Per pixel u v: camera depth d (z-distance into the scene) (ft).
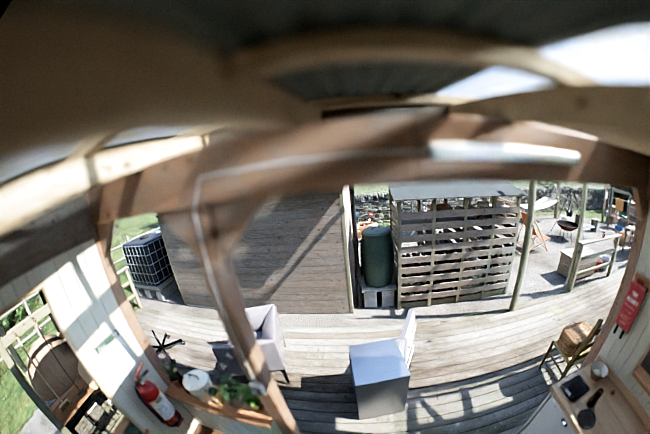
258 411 3.319
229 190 2.102
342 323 10.565
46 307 2.041
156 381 3.172
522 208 25.547
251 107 1.016
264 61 0.968
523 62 0.853
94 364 1.789
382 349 6.143
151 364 3.220
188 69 0.517
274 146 1.963
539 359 5.951
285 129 1.915
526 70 0.902
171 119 0.490
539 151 1.707
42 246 1.232
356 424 5.408
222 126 0.849
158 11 0.377
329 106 3.070
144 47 0.311
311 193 9.652
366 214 27.070
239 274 11.063
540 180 1.871
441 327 9.360
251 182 2.069
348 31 0.905
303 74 1.825
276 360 6.574
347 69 1.703
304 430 5.221
